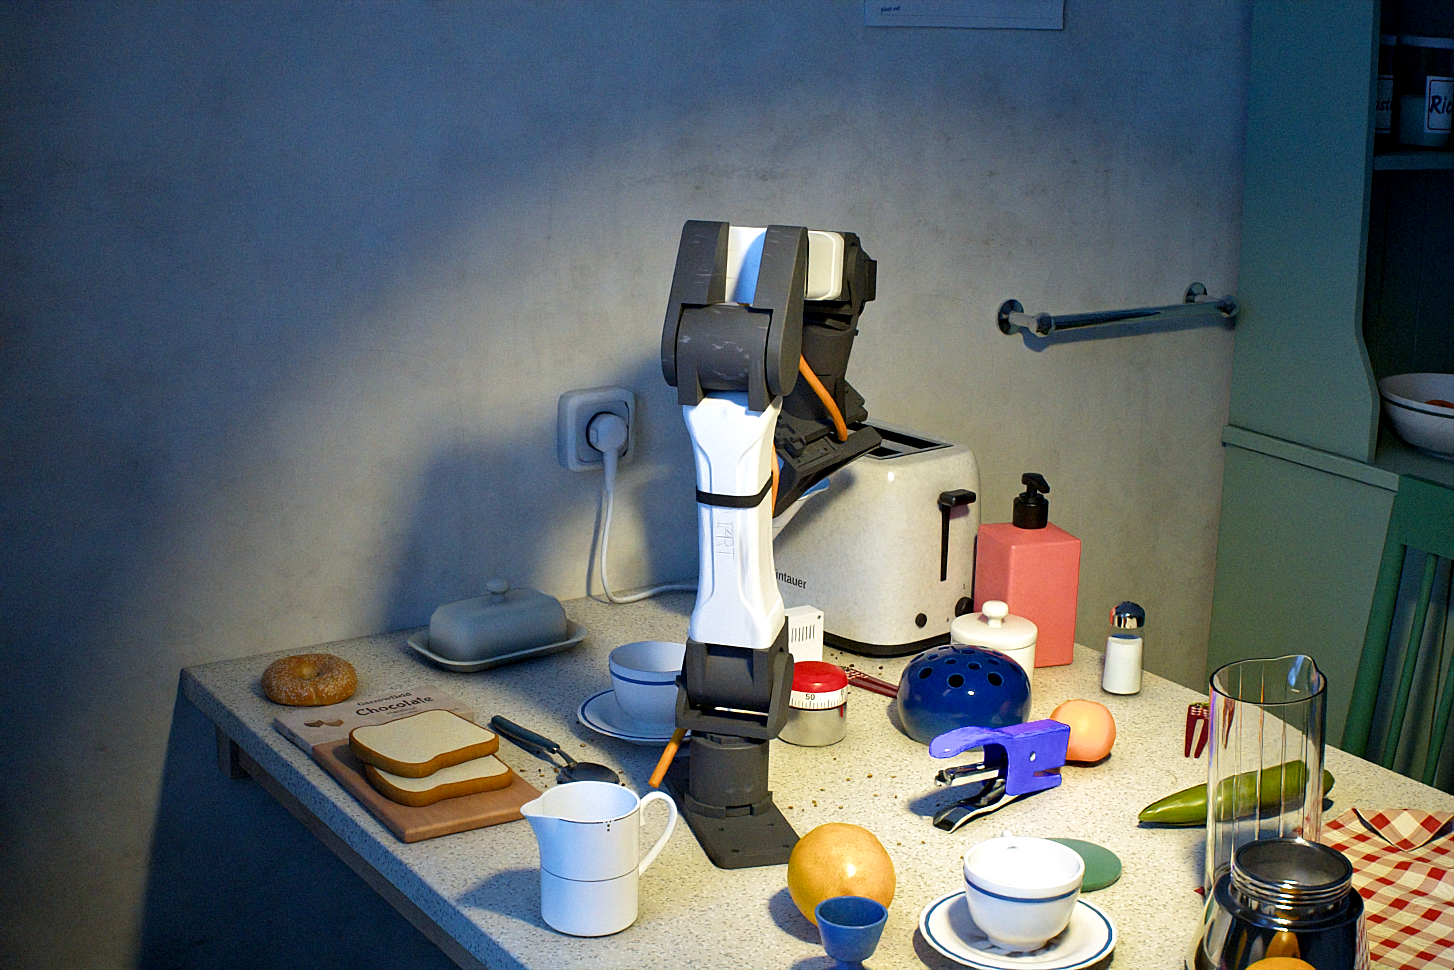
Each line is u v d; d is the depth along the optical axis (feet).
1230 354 8.649
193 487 6.135
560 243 6.672
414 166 6.312
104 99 5.696
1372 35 7.692
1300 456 8.282
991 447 7.962
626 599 6.948
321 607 6.476
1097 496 8.366
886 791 5.417
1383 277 8.996
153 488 6.060
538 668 6.308
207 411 6.106
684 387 4.847
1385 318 9.067
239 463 6.205
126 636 6.114
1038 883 4.594
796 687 5.682
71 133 5.664
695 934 4.594
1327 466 8.163
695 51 6.793
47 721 6.022
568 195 6.647
